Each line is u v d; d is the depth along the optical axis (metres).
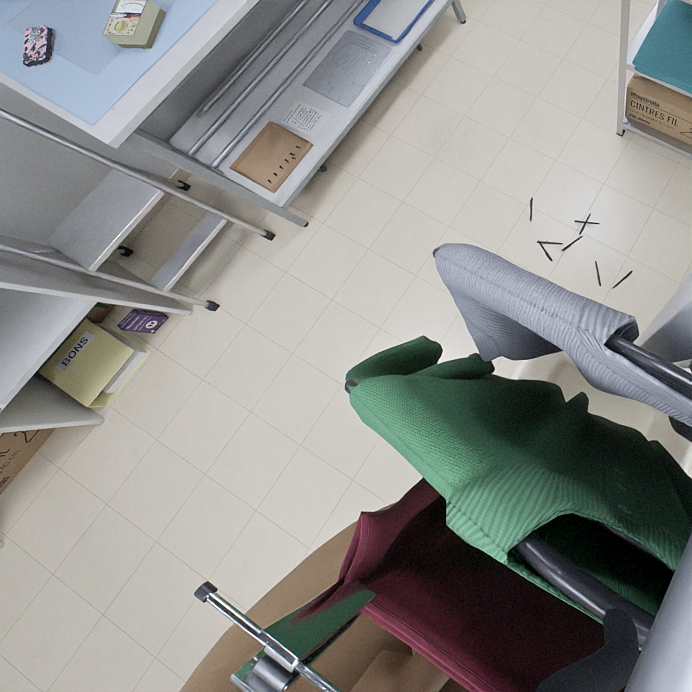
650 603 0.249
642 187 2.221
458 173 2.261
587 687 0.131
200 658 1.682
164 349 2.025
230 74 2.197
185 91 2.094
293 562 1.769
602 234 2.152
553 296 0.252
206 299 2.090
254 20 2.218
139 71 1.379
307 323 2.049
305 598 0.357
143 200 1.739
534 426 0.454
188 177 2.278
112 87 1.365
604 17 2.537
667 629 0.109
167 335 2.044
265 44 2.226
